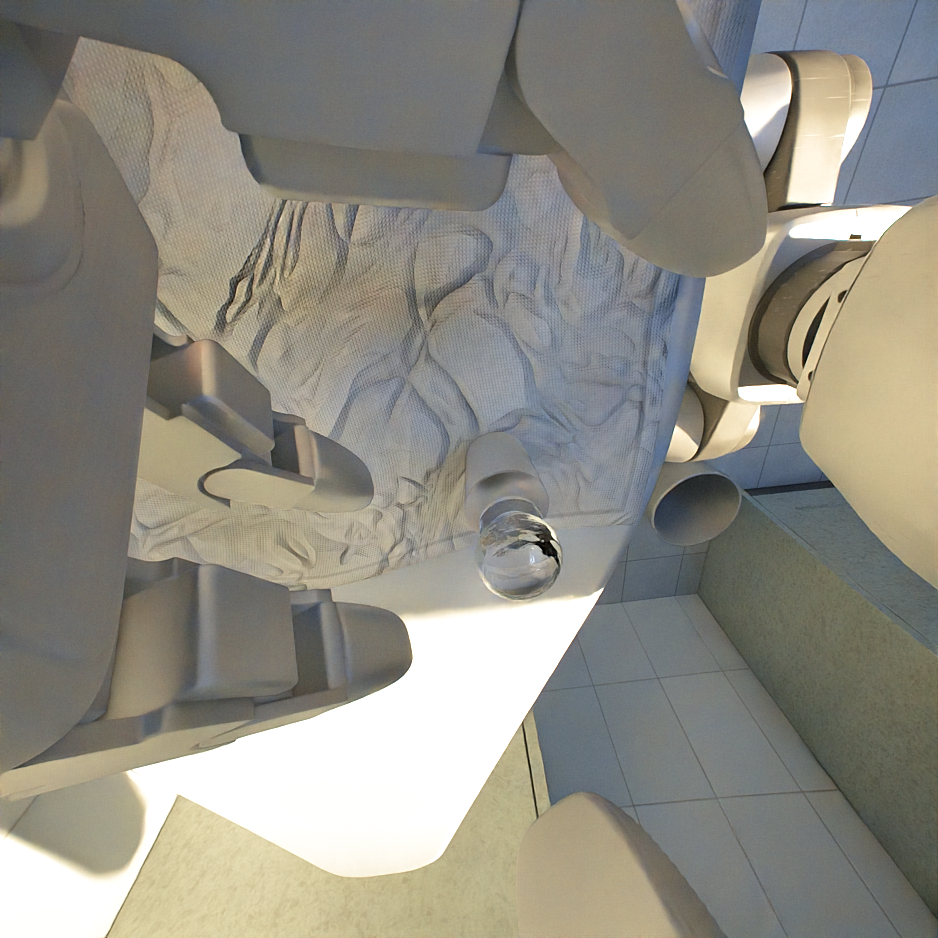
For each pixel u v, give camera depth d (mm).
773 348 279
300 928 447
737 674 1248
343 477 132
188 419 86
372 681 101
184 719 59
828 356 219
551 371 158
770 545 1111
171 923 464
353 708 254
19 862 391
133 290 61
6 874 382
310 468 122
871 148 897
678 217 50
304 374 153
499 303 145
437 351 152
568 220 134
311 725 260
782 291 272
